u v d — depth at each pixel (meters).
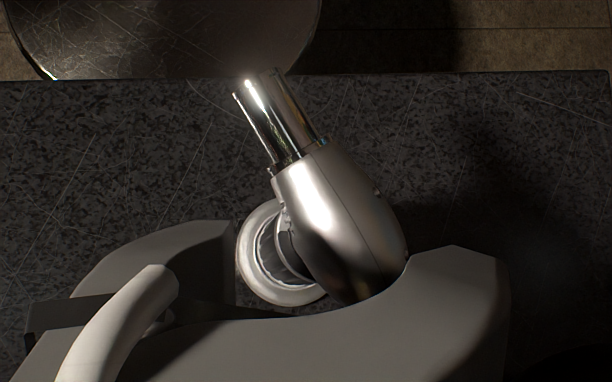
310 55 1.177
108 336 0.114
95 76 0.652
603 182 0.411
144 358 0.123
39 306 0.136
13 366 0.341
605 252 0.404
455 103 0.403
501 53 1.238
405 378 0.118
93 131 0.366
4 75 1.087
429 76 0.403
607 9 1.289
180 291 0.170
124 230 0.360
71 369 0.109
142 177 0.366
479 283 0.160
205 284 0.183
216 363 0.122
